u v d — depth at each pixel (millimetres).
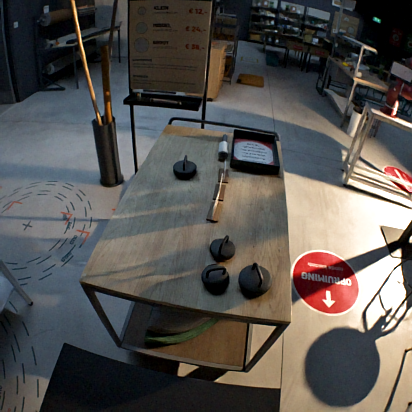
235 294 855
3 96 3916
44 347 1338
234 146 1504
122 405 624
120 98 4066
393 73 2008
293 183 2736
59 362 684
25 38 3554
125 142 3060
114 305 1636
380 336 1546
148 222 1050
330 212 2461
